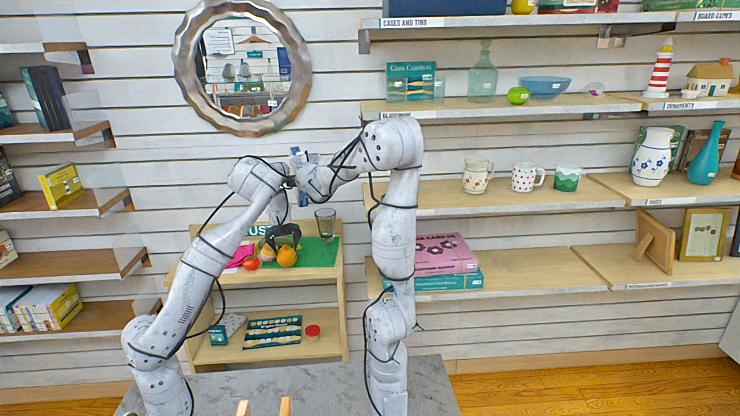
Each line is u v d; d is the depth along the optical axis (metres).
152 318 0.859
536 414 1.782
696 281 1.467
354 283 1.742
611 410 1.792
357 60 1.360
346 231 1.630
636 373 1.982
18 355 1.792
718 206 1.697
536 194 1.391
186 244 1.609
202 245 0.844
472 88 1.423
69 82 1.332
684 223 1.553
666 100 1.270
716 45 1.414
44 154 1.425
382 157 0.669
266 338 1.588
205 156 1.465
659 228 1.494
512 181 1.427
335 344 1.561
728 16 1.127
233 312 1.762
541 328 1.914
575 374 1.984
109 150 1.434
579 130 1.513
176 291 0.823
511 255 1.657
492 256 1.653
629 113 1.268
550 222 1.672
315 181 0.938
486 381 1.957
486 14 1.093
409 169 0.736
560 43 1.378
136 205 1.527
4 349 1.768
